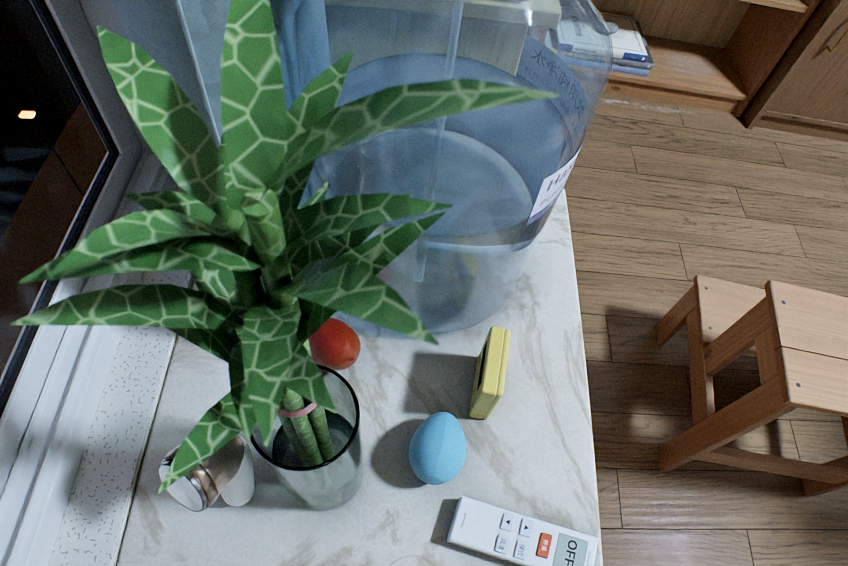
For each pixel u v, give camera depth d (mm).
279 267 212
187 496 397
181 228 186
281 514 537
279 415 366
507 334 575
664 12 1804
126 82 189
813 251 1521
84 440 547
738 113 1812
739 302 1116
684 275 1427
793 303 843
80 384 548
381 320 157
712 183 1629
